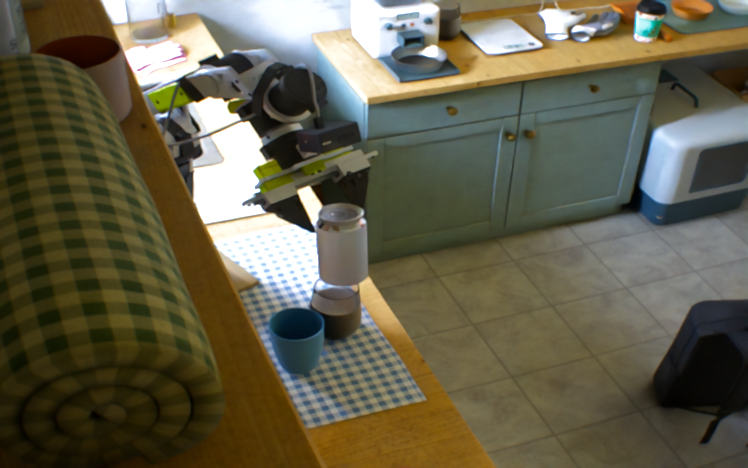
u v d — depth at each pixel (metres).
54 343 0.524
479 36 2.946
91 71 0.864
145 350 0.531
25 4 1.134
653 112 3.259
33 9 1.141
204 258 0.770
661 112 3.260
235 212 2.025
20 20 1.003
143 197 0.681
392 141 2.849
